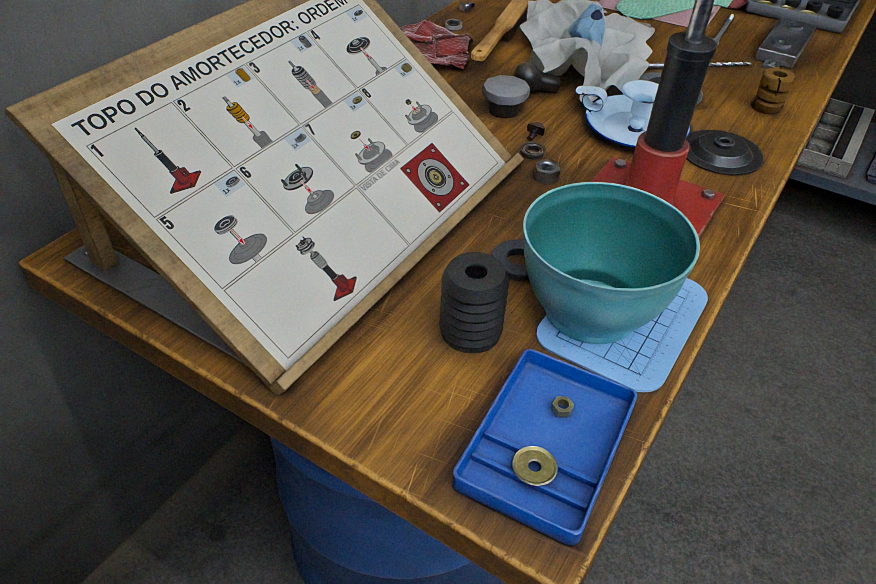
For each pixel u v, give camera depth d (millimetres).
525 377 672
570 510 573
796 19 1282
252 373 670
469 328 671
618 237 747
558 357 695
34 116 628
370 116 828
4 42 714
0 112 738
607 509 578
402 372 676
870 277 1736
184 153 688
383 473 596
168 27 868
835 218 1905
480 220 850
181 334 704
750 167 943
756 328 1600
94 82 669
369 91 842
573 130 1005
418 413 642
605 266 757
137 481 1164
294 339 674
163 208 656
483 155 902
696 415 1420
